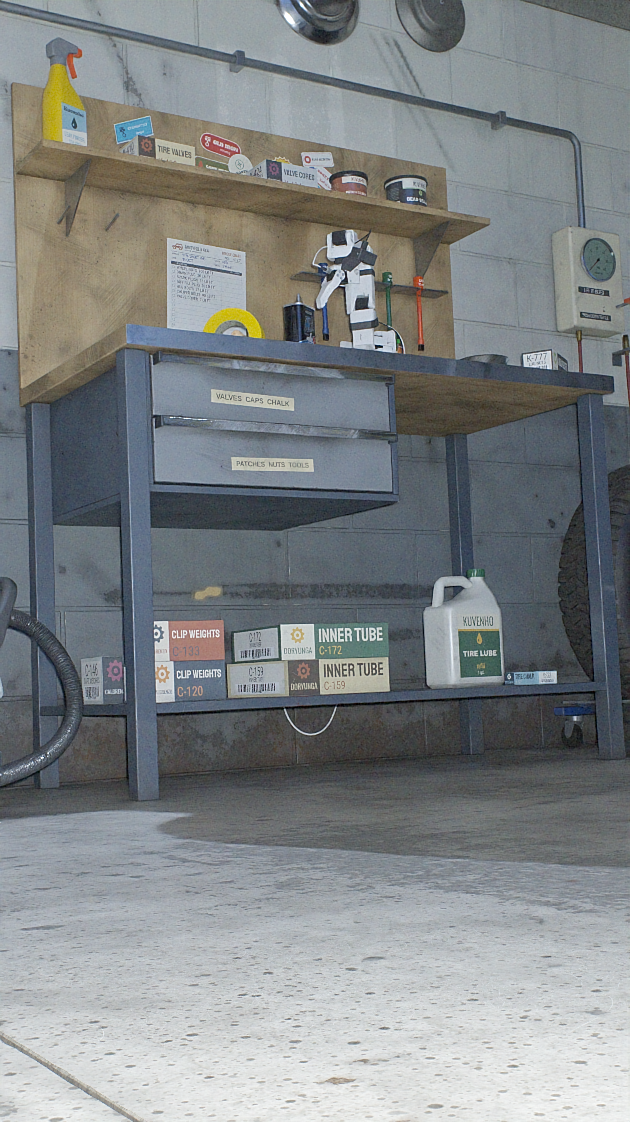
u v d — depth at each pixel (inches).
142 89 133.03
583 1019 31.61
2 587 94.70
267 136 138.10
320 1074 28.06
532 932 42.47
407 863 59.59
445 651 125.87
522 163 157.61
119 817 87.57
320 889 53.14
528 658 150.78
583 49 164.49
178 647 106.63
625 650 137.79
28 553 122.32
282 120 141.11
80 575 124.66
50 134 121.22
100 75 130.84
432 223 141.65
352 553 140.17
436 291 144.31
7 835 79.40
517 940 41.29
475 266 152.44
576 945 40.18
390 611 141.83
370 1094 26.57
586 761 123.10
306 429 109.31
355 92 146.47
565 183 160.79
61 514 118.56
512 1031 30.80
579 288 155.63
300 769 128.95
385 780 109.91
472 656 126.72
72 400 116.43
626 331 163.54
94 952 42.31
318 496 110.79
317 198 132.93
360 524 141.07
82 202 126.82
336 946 41.52
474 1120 24.77
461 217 140.86
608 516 126.37
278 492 108.88
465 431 143.70
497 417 136.72
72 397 116.44
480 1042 29.98
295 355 108.99
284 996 35.18
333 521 139.34
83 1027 32.89
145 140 124.89
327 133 143.88
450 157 152.21
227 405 107.19
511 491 151.95
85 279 126.18
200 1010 34.07
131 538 101.39
